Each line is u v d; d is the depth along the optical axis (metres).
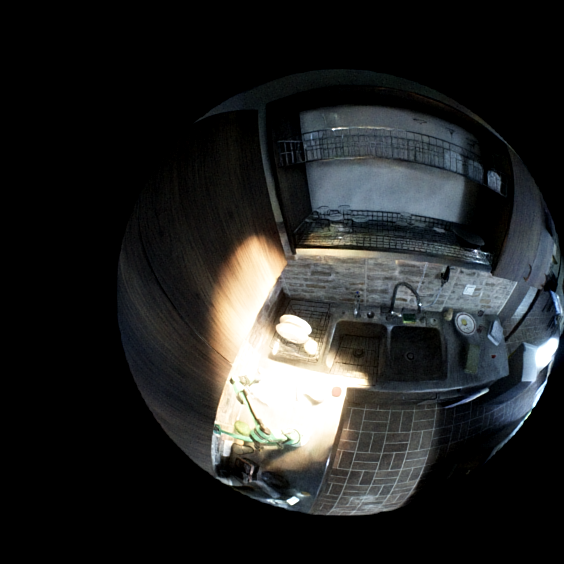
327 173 0.668
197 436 0.151
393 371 1.085
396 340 1.254
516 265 0.444
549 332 1.017
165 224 0.156
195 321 0.279
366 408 1.490
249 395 0.514
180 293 0.234
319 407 0.810
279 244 0.632
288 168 0.520
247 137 0.274
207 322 0.319
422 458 0.893
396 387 0.855
